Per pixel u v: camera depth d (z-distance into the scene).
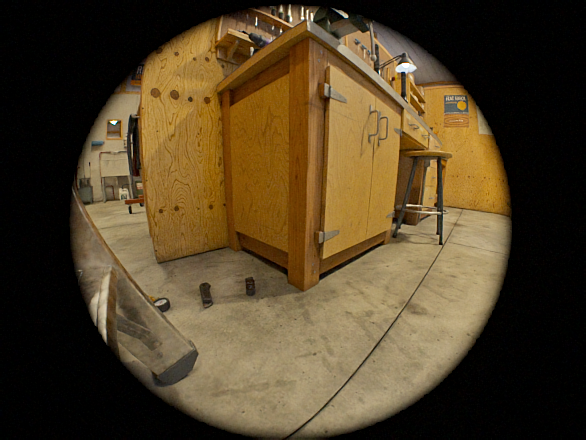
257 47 0.887
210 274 0.818
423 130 1.387
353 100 0.670
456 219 2.037
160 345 0.315
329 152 0.624
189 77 0.820
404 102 1.031
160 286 0.704
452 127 2.790
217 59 0.884
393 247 1.163
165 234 0.892
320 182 0.652
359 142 0.742
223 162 1.018
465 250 1.086
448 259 0.965
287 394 0.340
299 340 0.481
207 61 0.854
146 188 0.802
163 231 0.883
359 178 0.788
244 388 0.349
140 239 1.252
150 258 0.954
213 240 1.068
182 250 0.960
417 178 1.641
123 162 3.449
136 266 0.855
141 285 0.700
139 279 0.742
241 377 0.373
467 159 2.723
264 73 0.710
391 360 0.408
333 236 0.726
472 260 0.936
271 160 0.725
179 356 0.345
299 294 0.686
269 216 0.790
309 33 0.491
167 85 0.766
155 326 0.309
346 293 0.692
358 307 0.612
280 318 0.564
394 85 2.303
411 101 2.562
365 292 0.696
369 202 0.895
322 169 0.647
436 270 0.848
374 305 0.620
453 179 2.935
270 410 0.306
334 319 0.559
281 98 0.636
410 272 0.840
